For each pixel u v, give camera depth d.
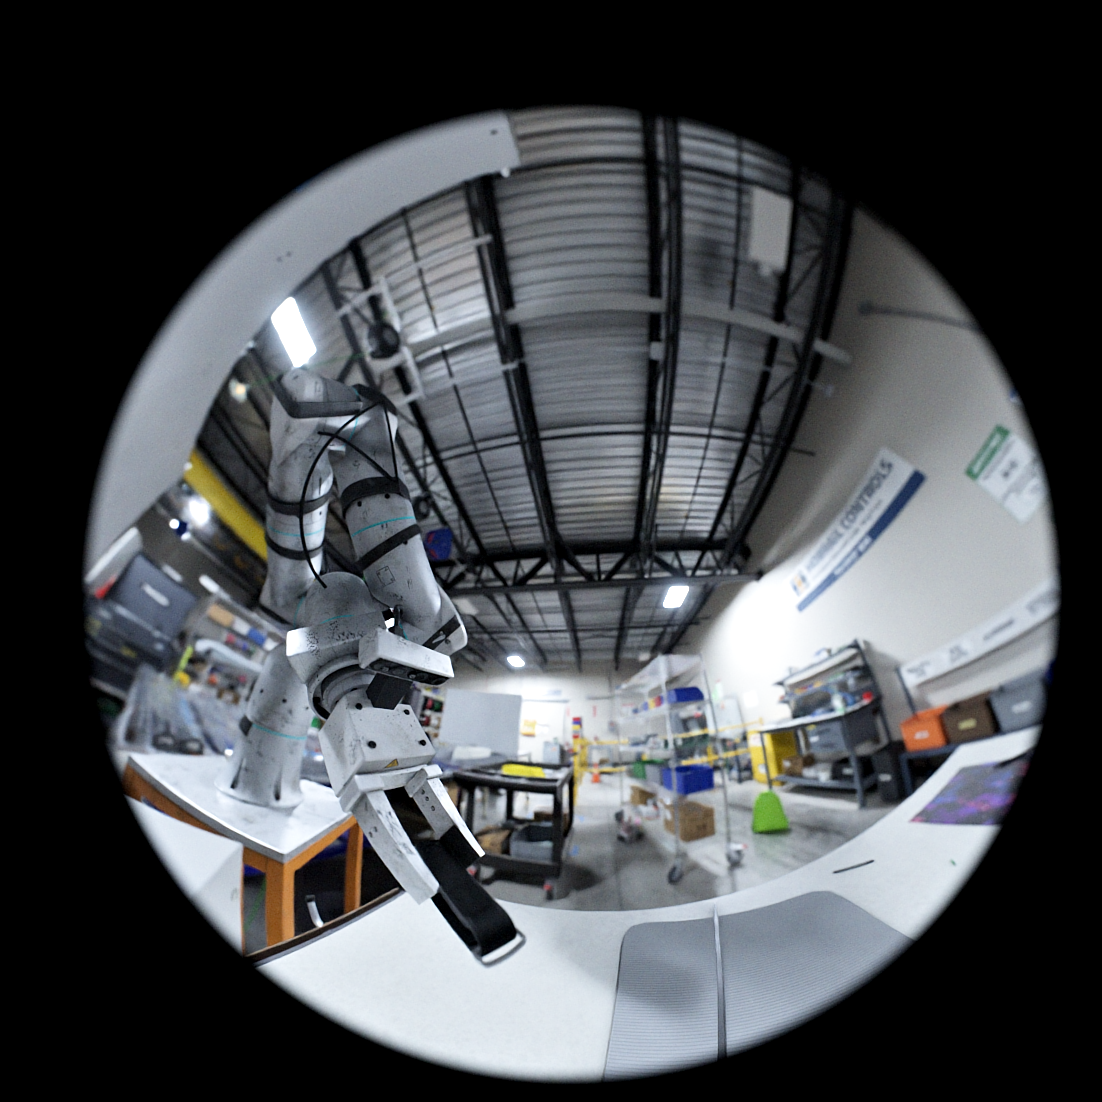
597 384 1.994
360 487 0.215
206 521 2.237
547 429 2.371
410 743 0.144
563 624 6.678
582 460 2.765
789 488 2.369
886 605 1.148
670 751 1.351
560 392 2.052
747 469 2.639
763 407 1.884
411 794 0.131
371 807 0.082
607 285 1.114
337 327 0.976
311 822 0.138
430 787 0.133
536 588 3.707
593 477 3.001
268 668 0.203
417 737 0.157
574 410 2.254
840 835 0.560
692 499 2.938
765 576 3.183
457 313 1.252
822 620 2.020
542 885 0.860
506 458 2.728
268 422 1.433
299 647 0.116
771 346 1.261
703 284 0.969
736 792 2.226
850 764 1.018
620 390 2.028
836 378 1.080
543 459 2.749
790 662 2.569
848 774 1.000
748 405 1.918
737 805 1.788
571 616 6.110
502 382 1.951
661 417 1.815
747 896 0.105
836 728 1.173
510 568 4.649
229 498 1.598
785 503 2.510
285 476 0.166
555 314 1.138
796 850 0.667
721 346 1.451
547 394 2.069
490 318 1.100
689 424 2.180
